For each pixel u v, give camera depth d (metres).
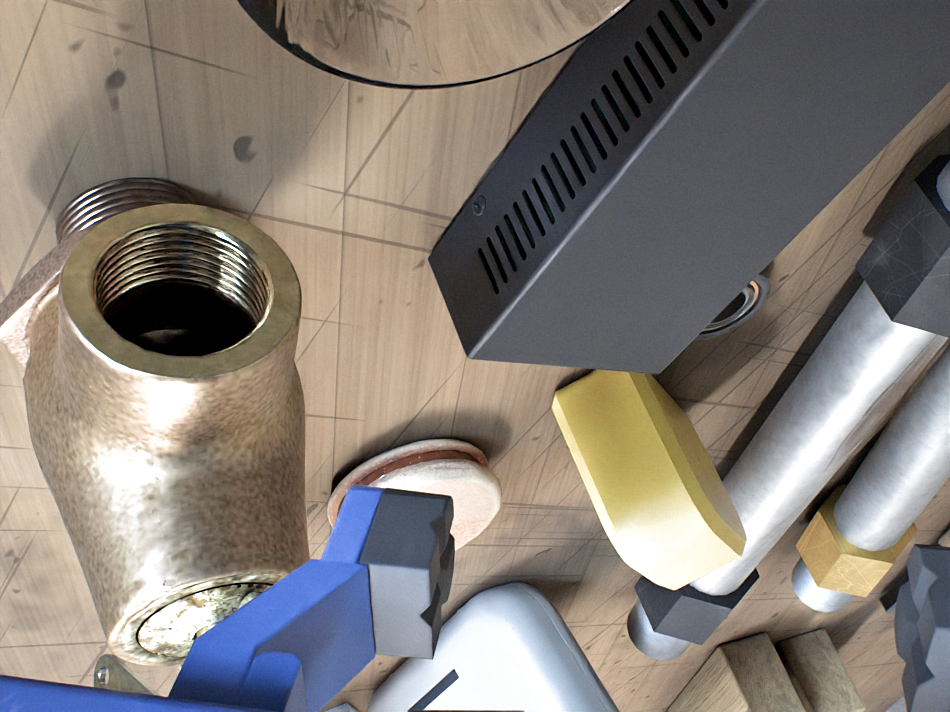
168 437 0.211
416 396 0.381
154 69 0.244
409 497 0.164
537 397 0.408
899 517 0.526
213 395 0.204
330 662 0.155
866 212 0.380
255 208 0.287
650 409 0.386
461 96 0.279
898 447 0.495
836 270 0.404
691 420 0.462
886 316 0.384
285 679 0.136
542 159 0.284
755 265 0.312
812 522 0.576
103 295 0.219
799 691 0.758
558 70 0.282
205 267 0.230
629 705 0.785
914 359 0.389
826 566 0.572
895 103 0.274
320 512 0.424
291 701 0.135
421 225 0.313
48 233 0.272
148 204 0.261
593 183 0.269
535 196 0.286
